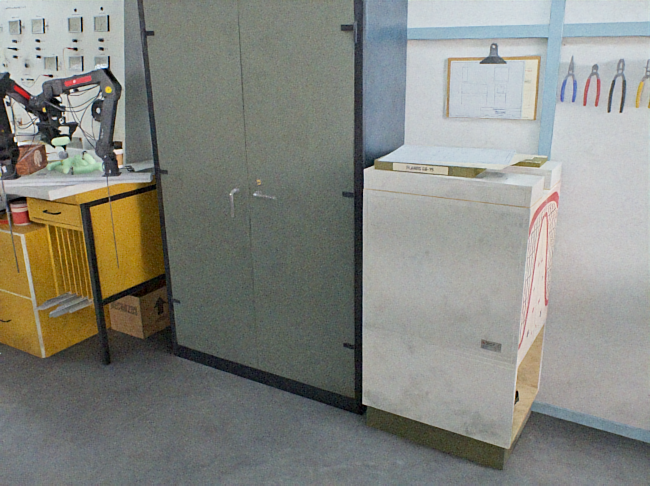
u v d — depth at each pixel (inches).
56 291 120.08
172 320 118.60
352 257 93.15
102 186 109.86
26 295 117.27
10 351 123.99
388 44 89.28
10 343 125.33
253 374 111.21
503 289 79.13
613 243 88.36
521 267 77.07
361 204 89.77
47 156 130.01
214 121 99.64
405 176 81.89
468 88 92.50
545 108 87.29
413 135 99.52
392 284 87.51
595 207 88.26
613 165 85.52
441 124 96.61
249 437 95.78
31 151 105.43
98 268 112.85
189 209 108.02
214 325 112.92
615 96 83.04
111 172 105.03
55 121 103.71
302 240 97.13
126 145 121.61
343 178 90.12
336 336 98.95
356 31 82.42
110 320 133.77
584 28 82.03
